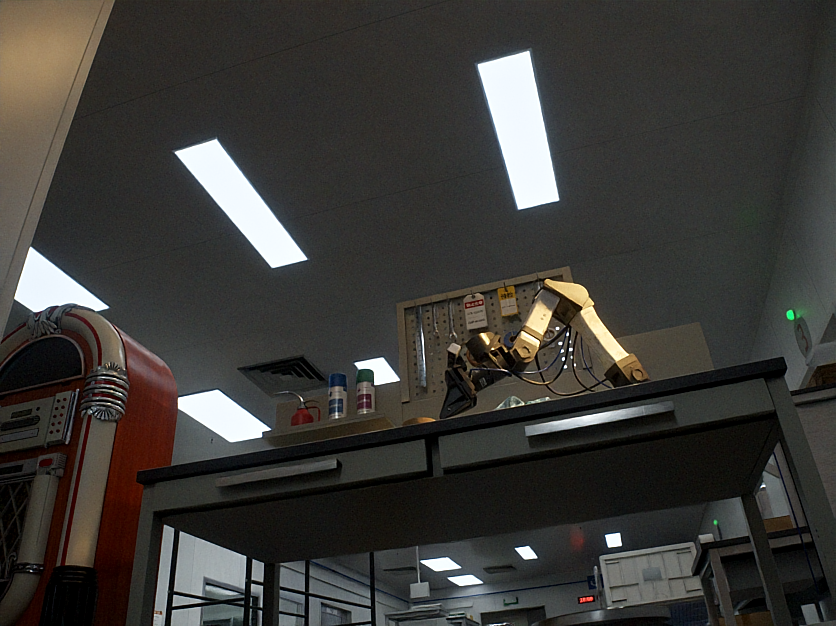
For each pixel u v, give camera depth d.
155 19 3.084
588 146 4.004
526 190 4.285
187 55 3.270
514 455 1.396
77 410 1.733
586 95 3.667
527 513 1.773
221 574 9.171
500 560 14.162
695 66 3.531
